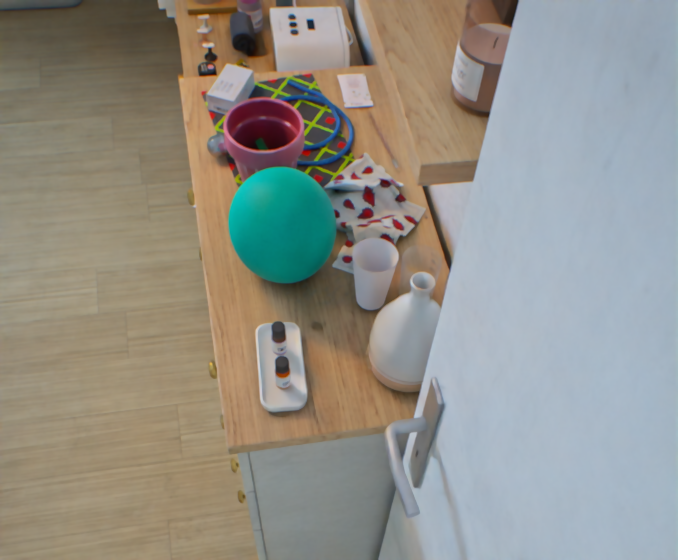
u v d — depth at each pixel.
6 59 2.707
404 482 0.824
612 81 0.378
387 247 1.124
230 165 1.312
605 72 0.383
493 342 0.614
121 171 2.485
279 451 1.109
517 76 0.490
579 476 0.488
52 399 2.064
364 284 1.120
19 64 2.699
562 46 0.424
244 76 1.372
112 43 2.789
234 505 1.953
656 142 0.348
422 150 0.721
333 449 1.138
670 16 0.324
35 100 2.617
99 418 2.046
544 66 0.450
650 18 0.339
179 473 1.985
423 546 1.022
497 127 0.537
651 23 0.338
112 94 2.658
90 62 2.731
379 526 1.492
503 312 0.581
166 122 2.610
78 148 2.522
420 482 0.979
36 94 2.632
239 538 1.912
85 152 2.515
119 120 2.599
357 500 1.345
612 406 0.429
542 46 0.448
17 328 2.165
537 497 0.568
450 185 1.222
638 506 0.417
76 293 2.238
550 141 0.457
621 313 0.403
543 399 0.528
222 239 1.235
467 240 0.641
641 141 0.360
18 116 2.574
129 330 2.189
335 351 1.145
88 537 1.885
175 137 2.578
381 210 1.280
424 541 1.010
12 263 2.275
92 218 2.381
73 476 1.960
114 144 2.542
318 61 1.522
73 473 1.964
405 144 0.755
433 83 0.769
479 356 0.656
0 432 2.006
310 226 1.067
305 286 1.201
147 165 2.506
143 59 2.759
